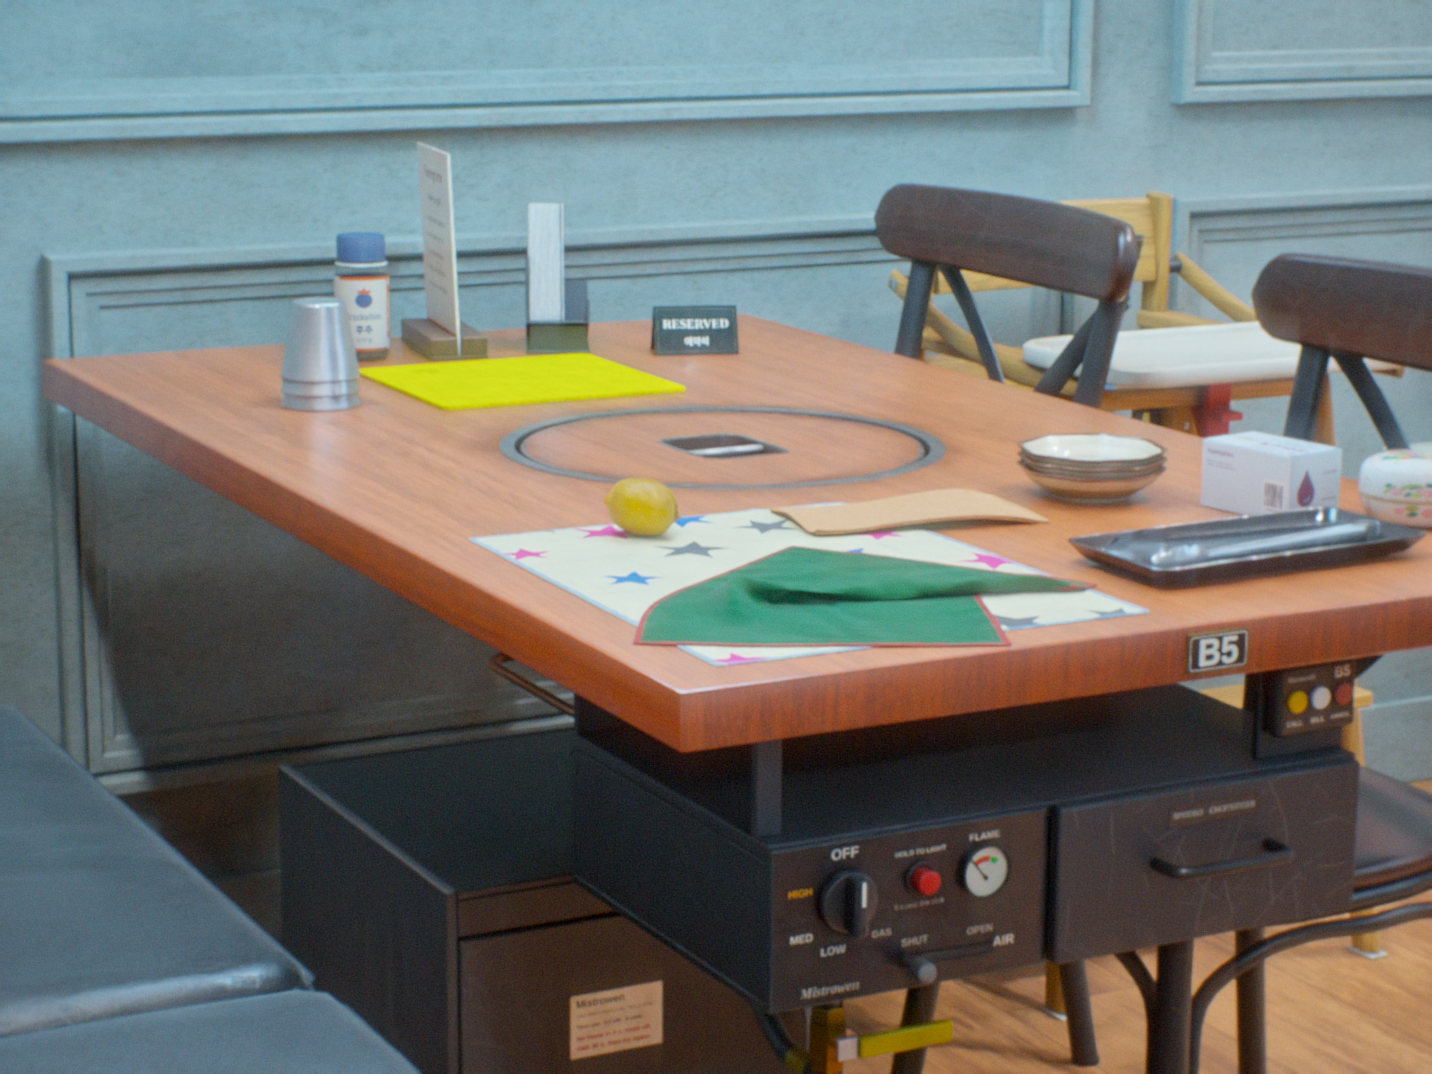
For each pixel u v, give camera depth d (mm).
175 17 3227
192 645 3375
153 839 2501
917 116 3681
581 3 3444
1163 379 3166
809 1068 2158
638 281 3547
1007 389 3018
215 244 3297
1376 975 3506
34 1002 2133
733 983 2089
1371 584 2197
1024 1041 3299
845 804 2117
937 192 3349
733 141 3570
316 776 2755
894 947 2082
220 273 3291
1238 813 2192
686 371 3111
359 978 2643
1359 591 2175
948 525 2384
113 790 3335
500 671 2776
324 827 2687
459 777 2755
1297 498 2395
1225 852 2194
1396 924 2460
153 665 3358
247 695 3418
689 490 2511
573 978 2512
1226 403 3377
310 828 2721
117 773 3356
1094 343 3079
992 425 2820
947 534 2352
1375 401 2760
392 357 3184
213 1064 2009
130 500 3308
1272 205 3925
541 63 3435
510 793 2709
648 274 3548
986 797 2135
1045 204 3192
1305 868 2233
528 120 3411
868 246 3669
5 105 3147
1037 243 3201
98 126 3182
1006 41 3720
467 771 2774
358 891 2625
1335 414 4078
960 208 3320
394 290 3404
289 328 2869
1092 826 2132
